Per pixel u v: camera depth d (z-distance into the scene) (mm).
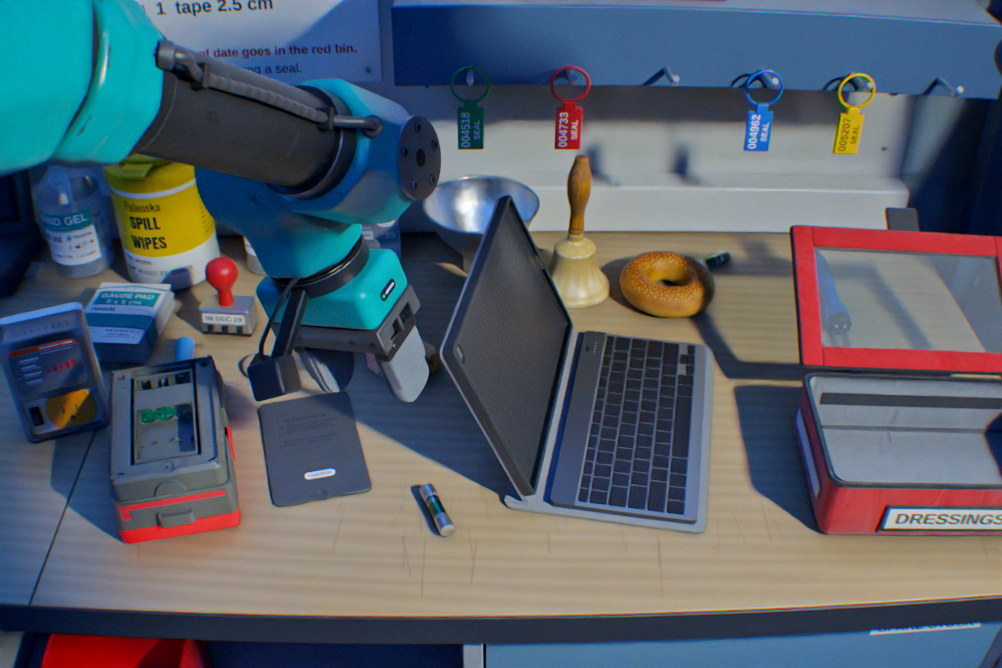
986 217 1232
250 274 1170
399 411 982
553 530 860
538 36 915
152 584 813
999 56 524
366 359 1045
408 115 617
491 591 809
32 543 845
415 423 968
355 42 1125
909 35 907
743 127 1191
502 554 840
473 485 903
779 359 1040
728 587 808
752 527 859
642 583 814
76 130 397
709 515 871
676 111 1180
